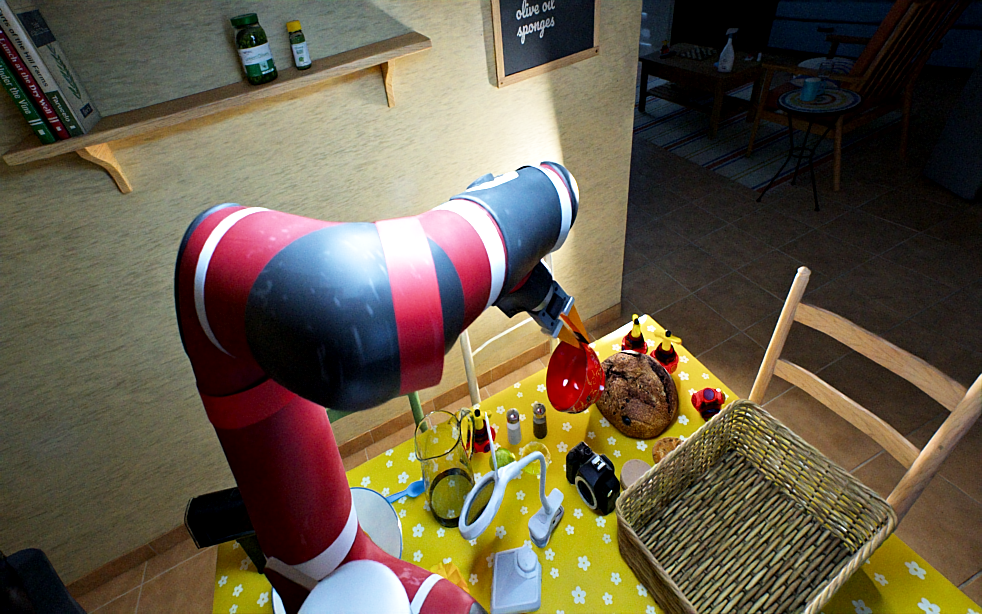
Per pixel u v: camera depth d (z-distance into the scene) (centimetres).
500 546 92.8
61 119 106.1
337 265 25.8
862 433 179.0
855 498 79.5
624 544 83.7
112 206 130.4
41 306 134.6
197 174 135.3
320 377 25.6
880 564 80.9
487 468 106.3
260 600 92.9
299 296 25.5
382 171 158.2
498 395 121.6
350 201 158.2
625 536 81.2
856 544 83.4
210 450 179.1
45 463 155.4
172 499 182.0
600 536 91.0
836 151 291.0
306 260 26.4
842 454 174.2
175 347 155.4
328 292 25.1
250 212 33.2
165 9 116.7
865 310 223.0
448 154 165.6
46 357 141.1
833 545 83.1
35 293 132.6
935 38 280.6
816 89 264.1
